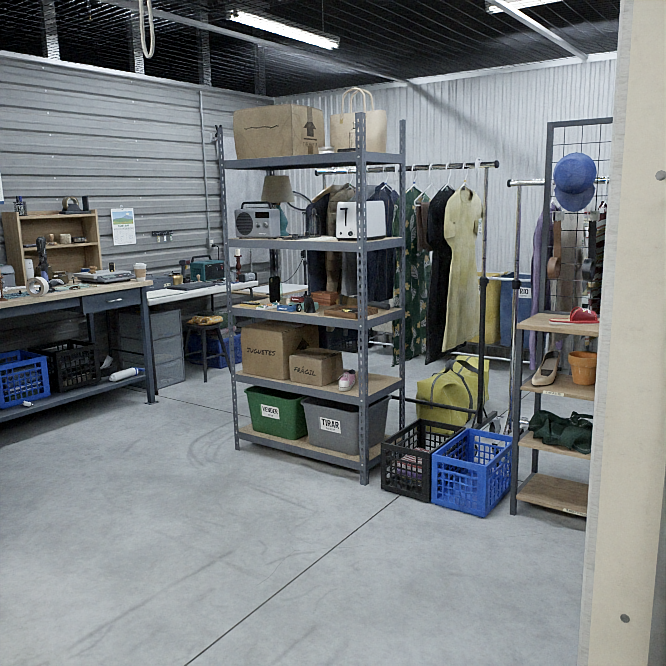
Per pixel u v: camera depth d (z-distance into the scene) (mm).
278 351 3507
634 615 665
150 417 4400
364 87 5952
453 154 5580
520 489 3002
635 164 589
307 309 3379
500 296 5171
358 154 2970
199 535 2842
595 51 4901
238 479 3400
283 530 2870
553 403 4510
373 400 3276
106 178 5067
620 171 597
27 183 4526
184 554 2693
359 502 3116
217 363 5775
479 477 2898
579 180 2674
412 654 2079
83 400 4808
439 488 3161
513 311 3433
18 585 2500
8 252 4400
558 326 2709
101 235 5067
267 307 3499
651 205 588
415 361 5725
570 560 2588
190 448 3837
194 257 5714
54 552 2730
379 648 2109
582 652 705
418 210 3527
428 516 2966
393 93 5809
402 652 2089
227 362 5421
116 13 6852
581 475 3359
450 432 3929
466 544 2723
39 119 4551
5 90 4336
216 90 5898
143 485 3353
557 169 2718
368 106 5982
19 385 4068
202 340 5211
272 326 3623
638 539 648
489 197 5466
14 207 4331
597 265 2986
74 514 3058
